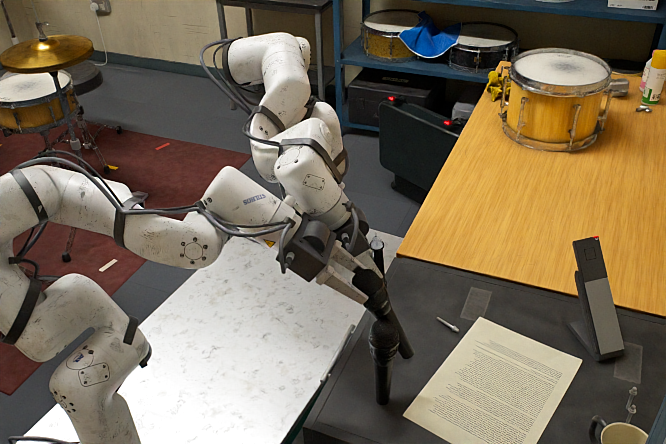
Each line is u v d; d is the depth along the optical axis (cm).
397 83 359.5
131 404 135.8
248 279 166.8
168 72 467.6
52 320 103.0
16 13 485.7
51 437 129.8
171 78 458.6
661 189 165.7
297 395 136.1
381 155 312.0
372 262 116.9
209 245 95.3
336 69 356.5
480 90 364.4
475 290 137.5
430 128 277.3
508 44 324.5
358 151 365.7
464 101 354.0
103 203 98.0
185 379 140.7
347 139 377.4
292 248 99.3
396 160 304.8
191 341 149.8
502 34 336.4
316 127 108.5
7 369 242.4
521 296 135.5
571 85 171.1
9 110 285.2
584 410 111.9
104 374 104.8
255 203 98.3
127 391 138.6
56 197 96.1
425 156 287.7
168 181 345.9
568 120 177.7
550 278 139.8
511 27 353.3
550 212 159.3
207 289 164.2
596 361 120.7
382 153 310.7
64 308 104.8
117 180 348.6
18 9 486.6
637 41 331.8
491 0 305.2
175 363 144.5
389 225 307.9
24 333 101.3
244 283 165.6
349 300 159.0
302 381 139.1
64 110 272.9
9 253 104.7
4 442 217.0
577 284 121.8
